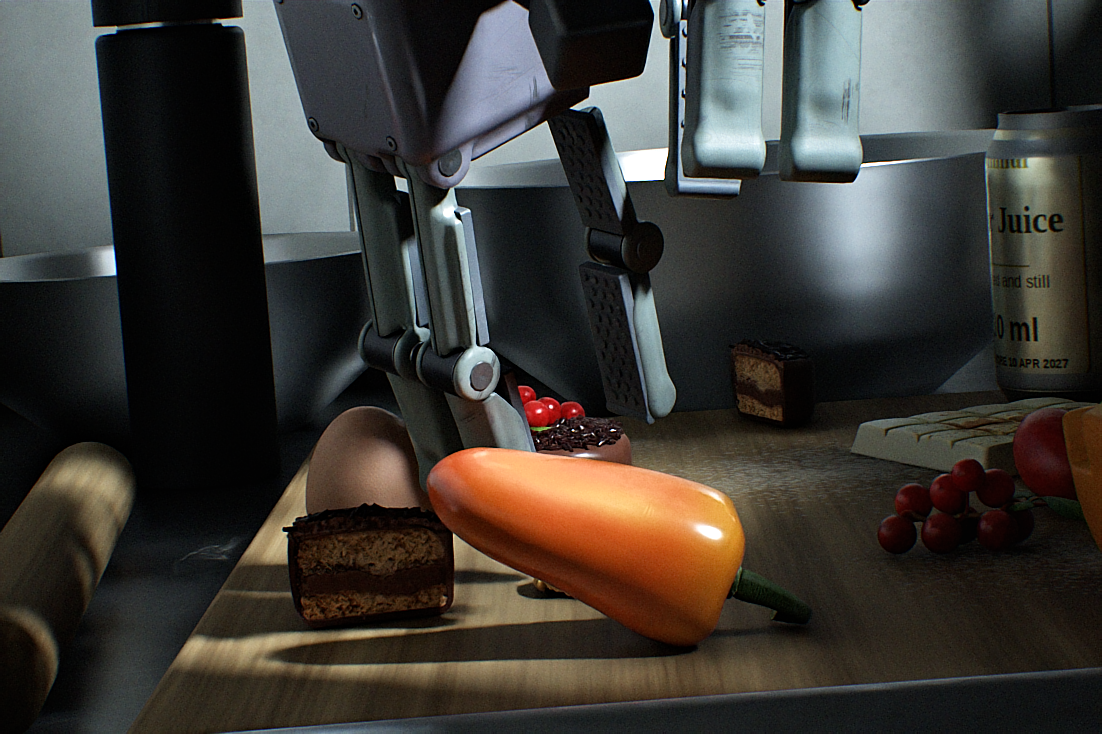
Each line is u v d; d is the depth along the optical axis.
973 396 1.175
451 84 0.712
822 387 1.285
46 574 0.861
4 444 1.435
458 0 0.708
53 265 1.505
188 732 0.686
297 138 1.580
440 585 0.801
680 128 0.770
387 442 0.838
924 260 1.246
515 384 0.752
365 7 0.696
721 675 0.703
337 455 0.838
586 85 0.668
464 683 0.714
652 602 0.721
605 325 0.802
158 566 1.052
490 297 1.304
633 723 0.611
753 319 1.240
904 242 1.239
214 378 1.230
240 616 0.822
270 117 1.579
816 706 0.611
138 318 1.233
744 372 1.148
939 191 1.239
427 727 0.611
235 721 0.692
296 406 1.374
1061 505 0.828
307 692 0.718
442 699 0.699
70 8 1.572
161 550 1.086
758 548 0.869
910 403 1.168
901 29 1.574
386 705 0.697
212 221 1.224
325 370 1.359
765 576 0.824
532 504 0.719
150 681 0.856
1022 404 1.057
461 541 0.919
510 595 0.824
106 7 1.219
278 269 1.319
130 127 1.220
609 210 0.784
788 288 1.233
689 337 1.250
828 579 0.813
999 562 0.821
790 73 0.716
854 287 1.238
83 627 0.947
